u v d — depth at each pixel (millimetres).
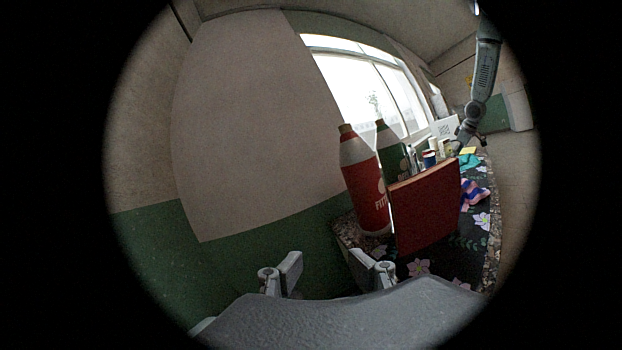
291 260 66
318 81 573
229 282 287
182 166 305
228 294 221
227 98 409
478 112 123
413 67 1260
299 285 412
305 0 550
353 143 298
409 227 167
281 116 492
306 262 448
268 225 423
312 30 606
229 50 403
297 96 525
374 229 288
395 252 195
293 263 63
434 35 914
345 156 306
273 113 481
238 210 391
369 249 247
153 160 163
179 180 291
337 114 584
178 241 174
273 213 439
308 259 454
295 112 514
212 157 373
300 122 517
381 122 413
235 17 394
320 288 442
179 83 281
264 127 463
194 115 340
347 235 349
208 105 371
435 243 147
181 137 308
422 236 160
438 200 149
